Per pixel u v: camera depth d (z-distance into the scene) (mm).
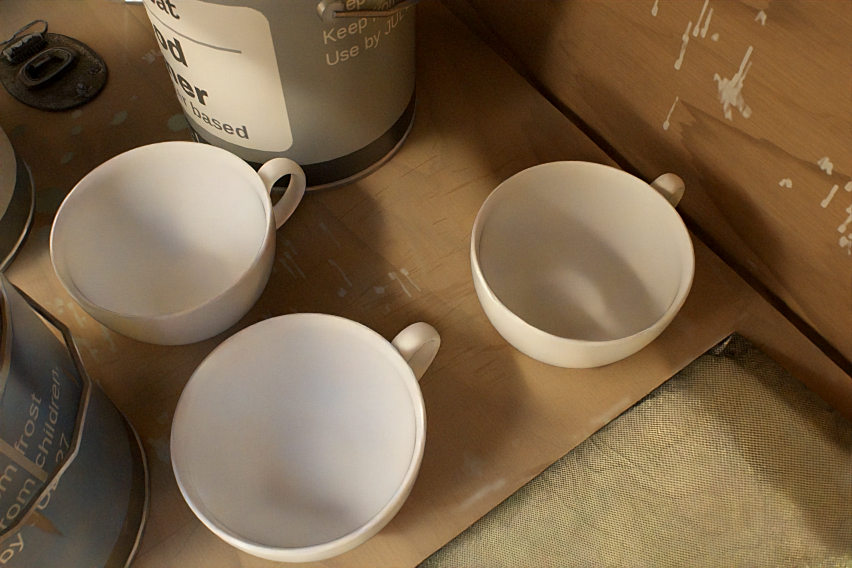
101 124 519
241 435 388
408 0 417
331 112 435
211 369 358
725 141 431
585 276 450
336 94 426
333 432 400
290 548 313
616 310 436
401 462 370
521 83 541
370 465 390
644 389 421
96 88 528
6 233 451
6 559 276
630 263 437
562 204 438
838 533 370
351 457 393
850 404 417
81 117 522
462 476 396
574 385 422
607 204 432
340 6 375
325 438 399
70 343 326
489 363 429
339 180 487
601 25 467
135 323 369
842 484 381
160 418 411
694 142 452
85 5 580
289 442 397
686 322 443
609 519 375
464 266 462
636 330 413
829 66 353
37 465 274
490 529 379
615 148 518
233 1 364
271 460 392
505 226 432
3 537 259
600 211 437
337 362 391
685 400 413
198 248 459
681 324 442
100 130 516
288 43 387
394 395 378
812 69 361
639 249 430
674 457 393
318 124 439
